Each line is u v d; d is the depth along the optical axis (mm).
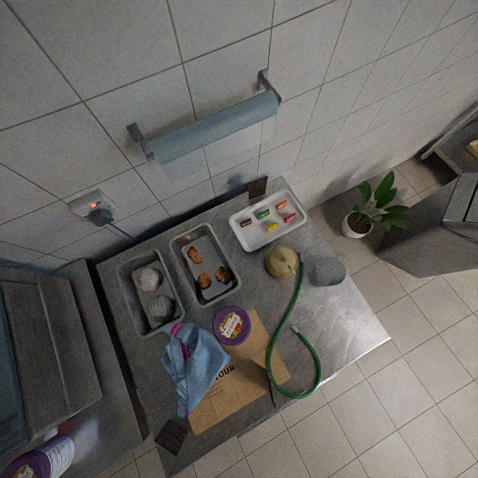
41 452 603
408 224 1501
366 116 986
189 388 713
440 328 1600
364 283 1697
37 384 537
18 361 526
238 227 875
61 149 479
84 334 754
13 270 620
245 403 706
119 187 651
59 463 625
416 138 1601
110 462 673
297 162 1051
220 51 463
